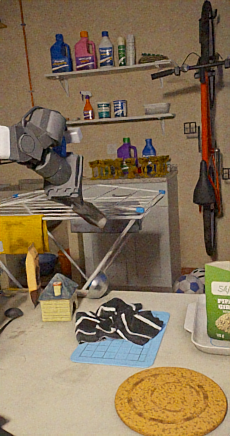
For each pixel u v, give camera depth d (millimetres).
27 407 777
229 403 752
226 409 727
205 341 954
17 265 3652
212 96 3139
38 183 3757
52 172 866
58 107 3653
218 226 3496
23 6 3564
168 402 743
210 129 2936
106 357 915
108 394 794
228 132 3334
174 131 3438
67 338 1018
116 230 1971
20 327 1098
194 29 3259
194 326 988
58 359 927
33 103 3689
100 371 869
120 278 3226
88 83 3545
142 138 3516
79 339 979
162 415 712
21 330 1080
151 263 3145
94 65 3380
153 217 3071
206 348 898
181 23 3274
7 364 926
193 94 3346
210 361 882
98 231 1994
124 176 3253
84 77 3544
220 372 842
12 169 3882
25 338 1036
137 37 3375
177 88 3369
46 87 3646
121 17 3378
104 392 800
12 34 3633
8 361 937
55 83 3618
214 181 3340
